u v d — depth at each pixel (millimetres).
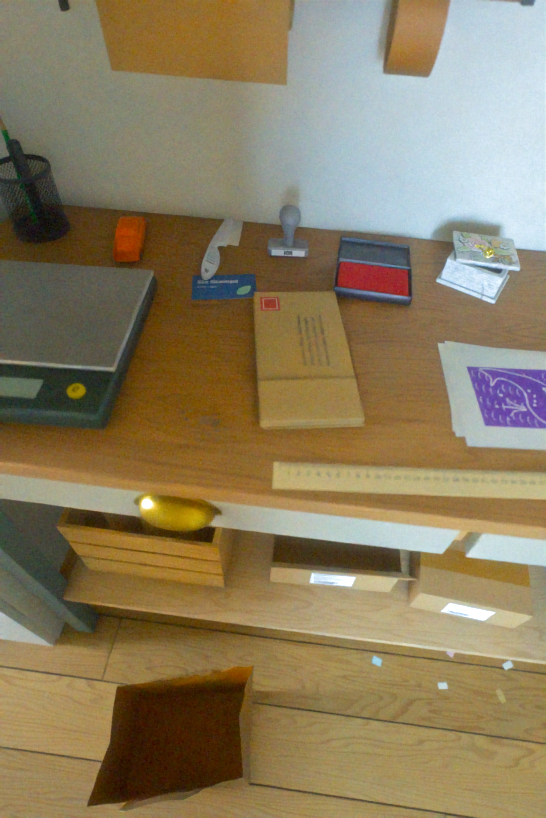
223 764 1010
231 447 487
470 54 569
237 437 495
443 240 760
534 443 501
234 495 457
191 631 1179
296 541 1065
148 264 686
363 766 1017
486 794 994
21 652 1135
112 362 505
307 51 586
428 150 658
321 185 715
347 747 1037
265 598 985
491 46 561
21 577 853
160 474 463
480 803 984
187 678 909
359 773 1009
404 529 518
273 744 1036
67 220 734
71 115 679
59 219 708
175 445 486
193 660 1138
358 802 978
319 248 728
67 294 576
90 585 988
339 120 642
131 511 565
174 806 965
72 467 464
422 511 447
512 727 1072
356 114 634
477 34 554
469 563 950
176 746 1028
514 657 927
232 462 475
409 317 630
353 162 683
